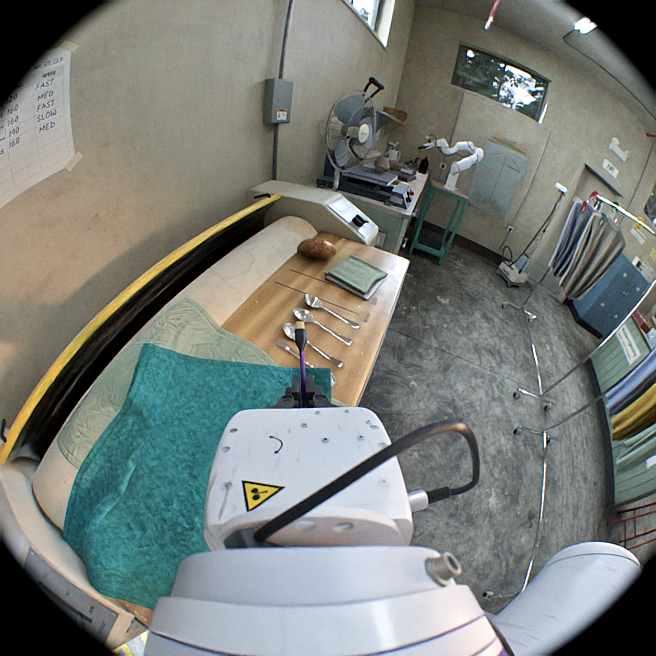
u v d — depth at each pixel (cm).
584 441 114.6
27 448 13.4
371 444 11.2
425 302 202.9
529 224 229.1
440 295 213.6
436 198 271.7
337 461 9.7
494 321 201.3
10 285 15.2
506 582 52.7
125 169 34.2
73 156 19.2
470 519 87.2
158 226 53.3
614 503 56.9
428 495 9.1
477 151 159.6
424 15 91.1
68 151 17.4
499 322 201.7
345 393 38.3
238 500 7.0
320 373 38.4
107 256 40.6
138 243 49.0
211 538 5.9
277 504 6.9
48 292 26.1
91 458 19.3
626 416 43.8
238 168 72.1
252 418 13.5
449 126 197.1
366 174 112.6
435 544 78.9
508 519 83.5
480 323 195.8
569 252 133.0
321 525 5.6
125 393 27.8
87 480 17.1
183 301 41.5
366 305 53.0
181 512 20.8
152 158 39.6
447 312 198.5
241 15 24.2
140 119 29.2
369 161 214.3
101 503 15.4
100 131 21.8
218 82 40.3
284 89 60.6
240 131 61.9
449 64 135.9
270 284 53.7
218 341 41.4
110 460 21.3
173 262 43.7
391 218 115.8
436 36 111.2
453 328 185.9
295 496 7.4
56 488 12.2
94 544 9.4
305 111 85.5
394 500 7.5
